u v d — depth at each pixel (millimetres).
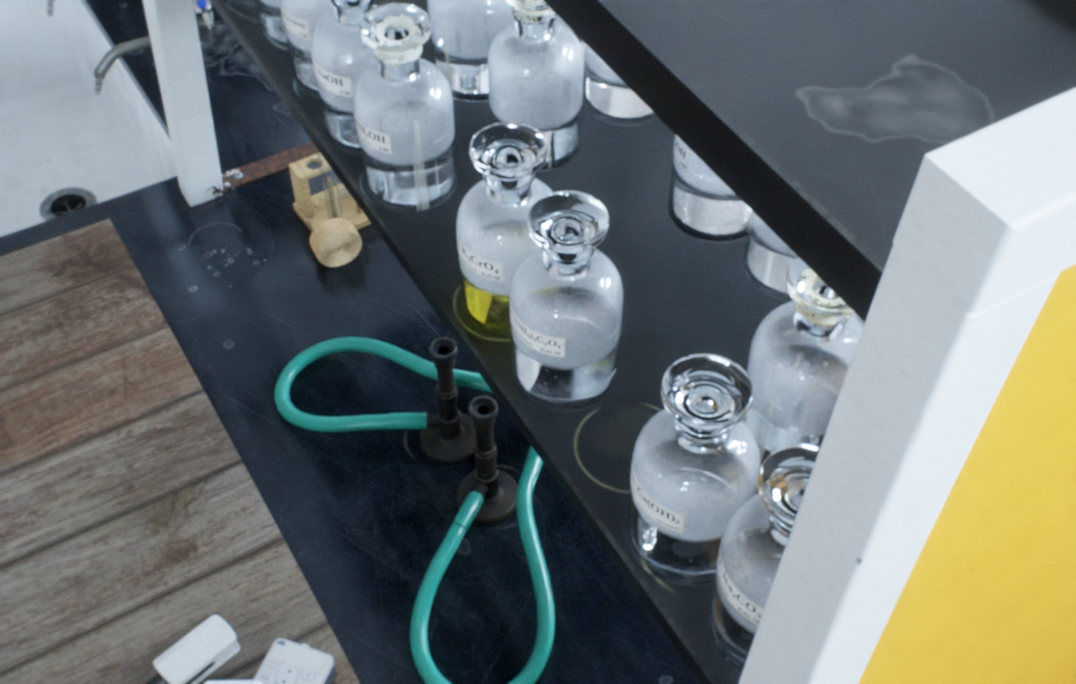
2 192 1823
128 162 1863
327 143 1080
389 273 1451
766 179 532
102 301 1423
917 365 464
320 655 1118
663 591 808
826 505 547
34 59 1906
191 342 1387
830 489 540
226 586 1196
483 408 1158
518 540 1226
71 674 1143
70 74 1948
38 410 1328
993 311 438
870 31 637
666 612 762
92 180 1841
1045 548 687
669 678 1137
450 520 1241
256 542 1225
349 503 1254
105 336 1391
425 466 1281
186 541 1227
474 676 1139
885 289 465
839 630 582
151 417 1321
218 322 1405
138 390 1343
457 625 1170
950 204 422
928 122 593
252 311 1415
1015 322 454
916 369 465
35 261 1462
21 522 1242
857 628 593
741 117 596
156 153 1742
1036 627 788
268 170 1556
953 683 778
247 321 1406
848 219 553
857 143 584
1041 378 523
